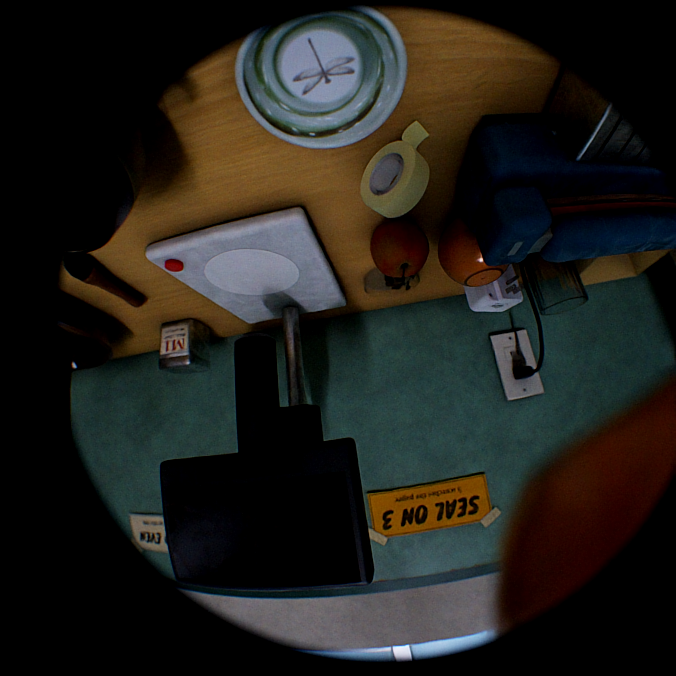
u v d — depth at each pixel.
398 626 0.404
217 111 0.166
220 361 0.555
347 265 0.384
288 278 0.344
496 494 0.454
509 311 0.541
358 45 0.138
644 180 0.198
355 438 0.497
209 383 0.544
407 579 0.426
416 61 0.158
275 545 0.216
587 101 0.149
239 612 0.420
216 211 0.251
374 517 0.457
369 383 0.522
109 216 0.130
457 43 0.148
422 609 0.410
